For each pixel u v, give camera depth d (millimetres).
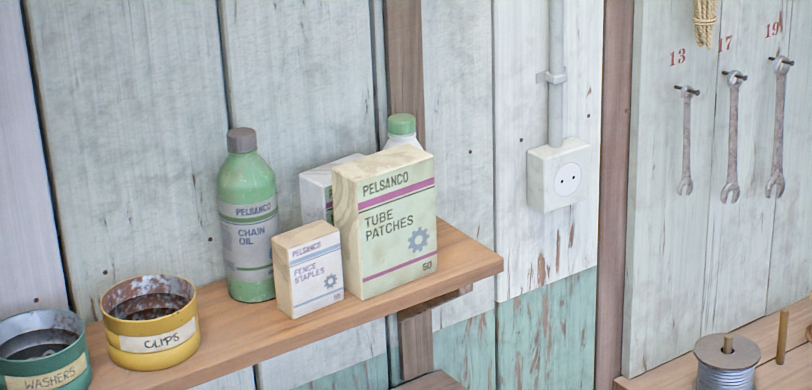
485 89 1678
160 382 1312
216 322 1420
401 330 1710
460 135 1678
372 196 1420
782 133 2000
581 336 1953
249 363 1371
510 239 1795
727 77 1894
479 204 1738
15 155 1320
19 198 1338
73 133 1351
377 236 1442
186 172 1450
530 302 1861
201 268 1503
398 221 1456
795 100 2048
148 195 1430
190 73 1413
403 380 1744
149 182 1425
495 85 1690
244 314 1435
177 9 1378
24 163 1329
